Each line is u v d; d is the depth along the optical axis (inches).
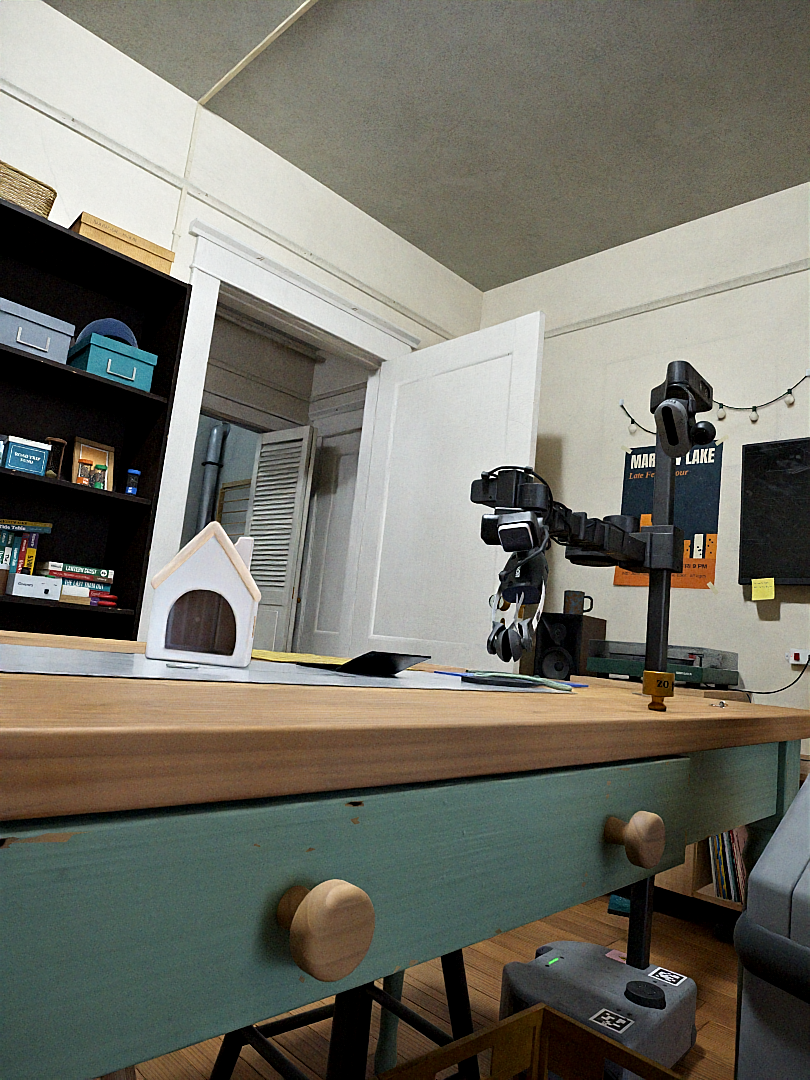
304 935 9.67
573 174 109.84
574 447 126.99
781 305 105.07
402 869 12.62
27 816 8.23
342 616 125.15
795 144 97.91
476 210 121.78
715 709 28.42
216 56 93.10
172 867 9.47
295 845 10.95
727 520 105.40
